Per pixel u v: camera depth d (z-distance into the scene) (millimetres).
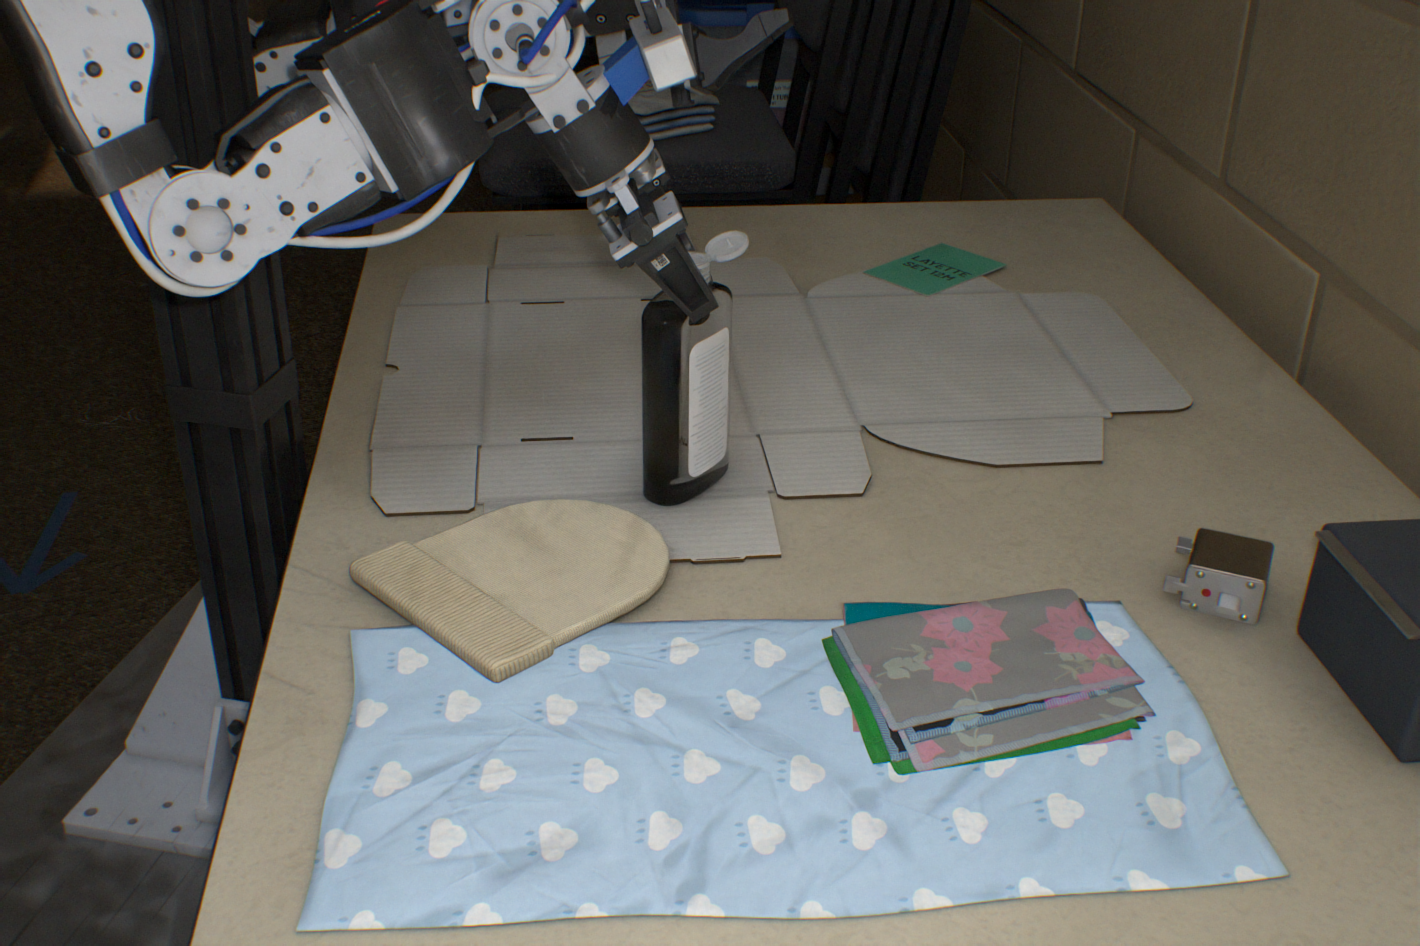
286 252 3466
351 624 861
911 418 1098
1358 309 1132
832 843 706
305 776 745
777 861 695
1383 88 1087
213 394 974
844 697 805
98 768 1154
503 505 978
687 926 661
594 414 1096
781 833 712
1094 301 1302
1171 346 1227
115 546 2329
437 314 1256
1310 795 744
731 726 782
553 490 996
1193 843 709
